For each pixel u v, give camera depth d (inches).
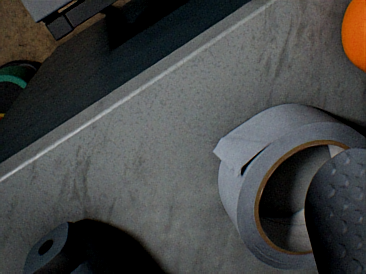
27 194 10.46
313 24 11.75
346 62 12.09
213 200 11.57
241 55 11.37
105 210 10.94
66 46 38.83
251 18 11.34
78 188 10.73
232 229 11.79
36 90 23.77
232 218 10.35
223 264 11.84
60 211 10.68
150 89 10.92
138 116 10.91
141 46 18.09
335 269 2.83
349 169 3.20
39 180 10.50
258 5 11.74
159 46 16.06
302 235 11.06
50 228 10.66
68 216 10.74
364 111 12.38
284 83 11.71
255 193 9.86
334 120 10.46
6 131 17.59
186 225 11.47
